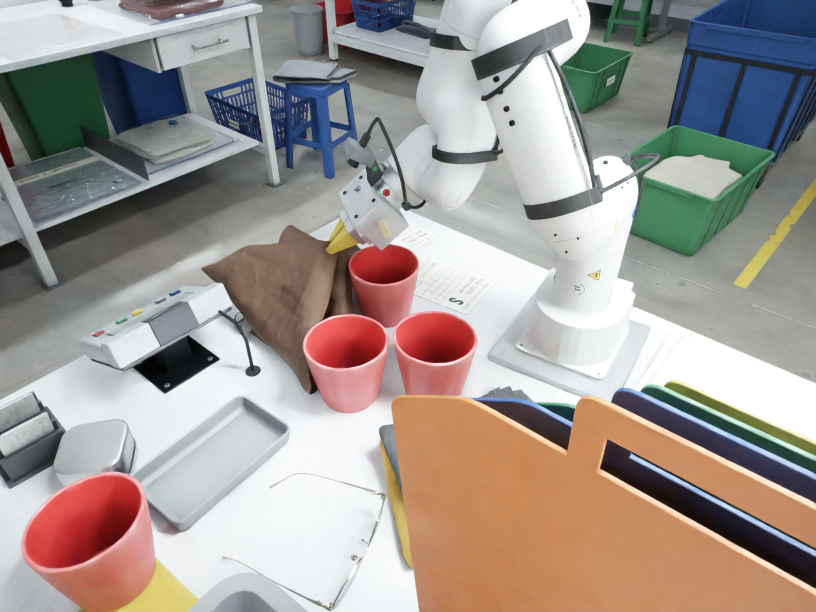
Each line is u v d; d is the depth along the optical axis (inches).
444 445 12.88
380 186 34.25
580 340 32.93
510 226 114.76
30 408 29.85
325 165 128.62
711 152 118.10
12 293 99.18
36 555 22.98
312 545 26.62
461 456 12.68
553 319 33.00
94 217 117.53
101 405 32.93
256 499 28.40
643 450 9.03
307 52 193.13
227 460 29.91
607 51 164.63
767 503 8.11
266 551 26.42
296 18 187.20
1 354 88.16
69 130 124.62
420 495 15.18
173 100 138.65
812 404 32.15
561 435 12.17
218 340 36.91
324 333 32.60
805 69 109.96
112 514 25.87
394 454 28.34
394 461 28.14
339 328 32.96
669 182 109.52
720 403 12.25
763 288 99.61
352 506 28.08
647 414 10.33
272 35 211.37
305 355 30.42
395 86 172.93
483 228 114.25
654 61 188.04
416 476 14.68
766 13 138.39
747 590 9.38
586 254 26.93
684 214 102.86
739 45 114.31
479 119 29.46
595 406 9.14
